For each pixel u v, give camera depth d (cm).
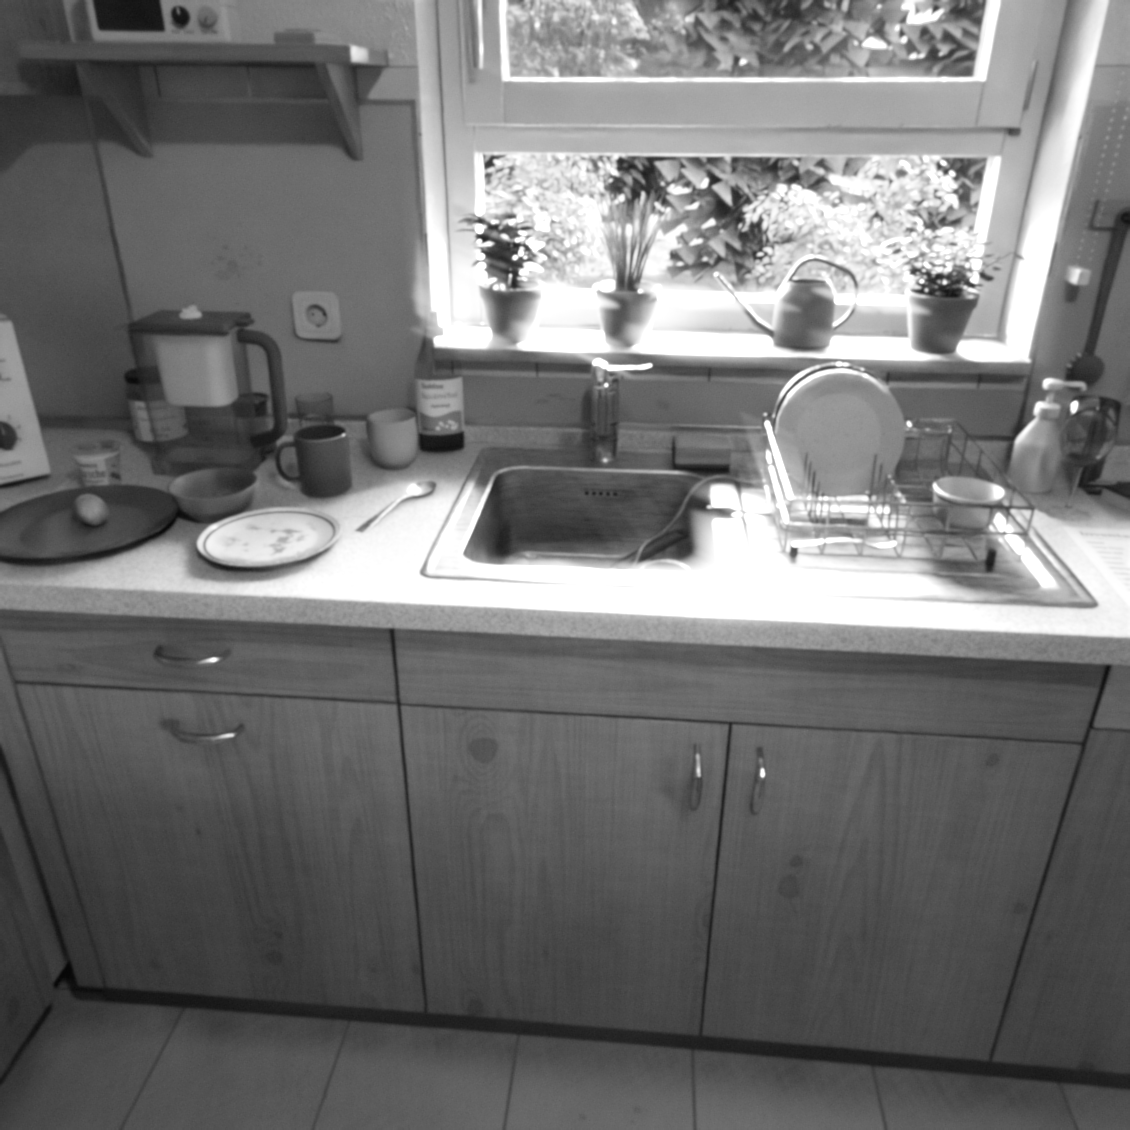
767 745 126.2
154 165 155.4
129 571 124.0
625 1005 151.0
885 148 158.7
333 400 170.6
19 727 136.6
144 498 142.6
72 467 158.2
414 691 127.6
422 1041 162.9
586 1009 152.2
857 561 128.4
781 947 142.3
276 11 144.8
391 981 153.5
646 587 120.2
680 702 124.4
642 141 161.6
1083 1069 154.8
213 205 157.4
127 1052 161.1
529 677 124.9
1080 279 145.7
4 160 157.5
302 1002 165.3
